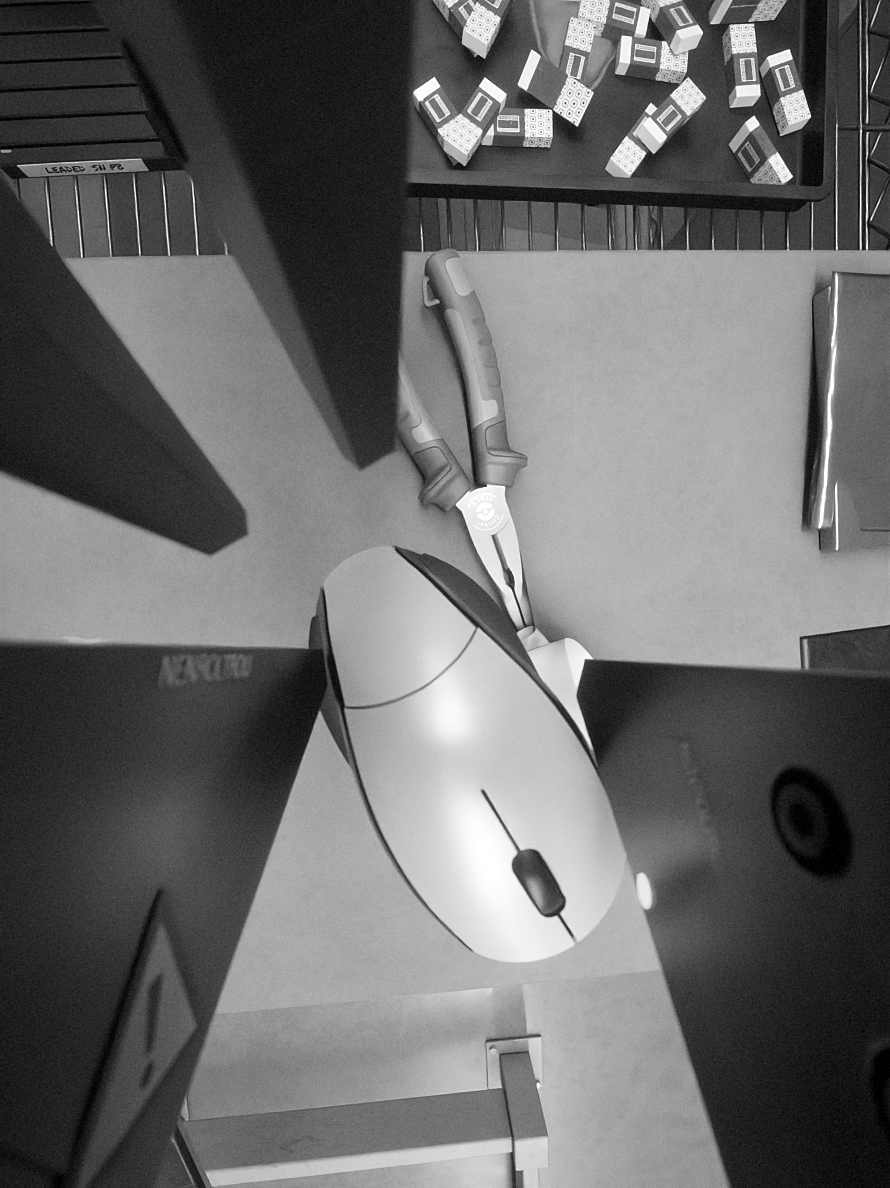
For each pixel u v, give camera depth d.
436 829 0.080
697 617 0.285
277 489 0.264
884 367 0.268
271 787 0.073
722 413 0.277
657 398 0.274
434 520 0.271
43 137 0.375
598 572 0.279
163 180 0.395
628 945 0.298
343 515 0.268
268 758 0.071
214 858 0.055
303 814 0.279
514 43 0.400
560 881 0.086
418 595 0.097
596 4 0.391
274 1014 1.191
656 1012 1.256
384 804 0.082
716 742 0.052
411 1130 1.084
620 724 0.079
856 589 0.290
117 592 0.263
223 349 0.257
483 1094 1.152
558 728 0.087
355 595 0.106
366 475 0.267
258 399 0.260
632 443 0.275
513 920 0.087
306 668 0.090
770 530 0.284
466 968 0.293
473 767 0.078
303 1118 1.117
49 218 0.392
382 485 0.268
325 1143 1.065
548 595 0.278
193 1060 0.051
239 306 0.256
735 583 0.285
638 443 0.275
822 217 0.632
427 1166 1.249
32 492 0.257
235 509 0.055
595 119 0.409
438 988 0.293
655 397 0.274
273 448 0.263
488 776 0.079
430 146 0.402
